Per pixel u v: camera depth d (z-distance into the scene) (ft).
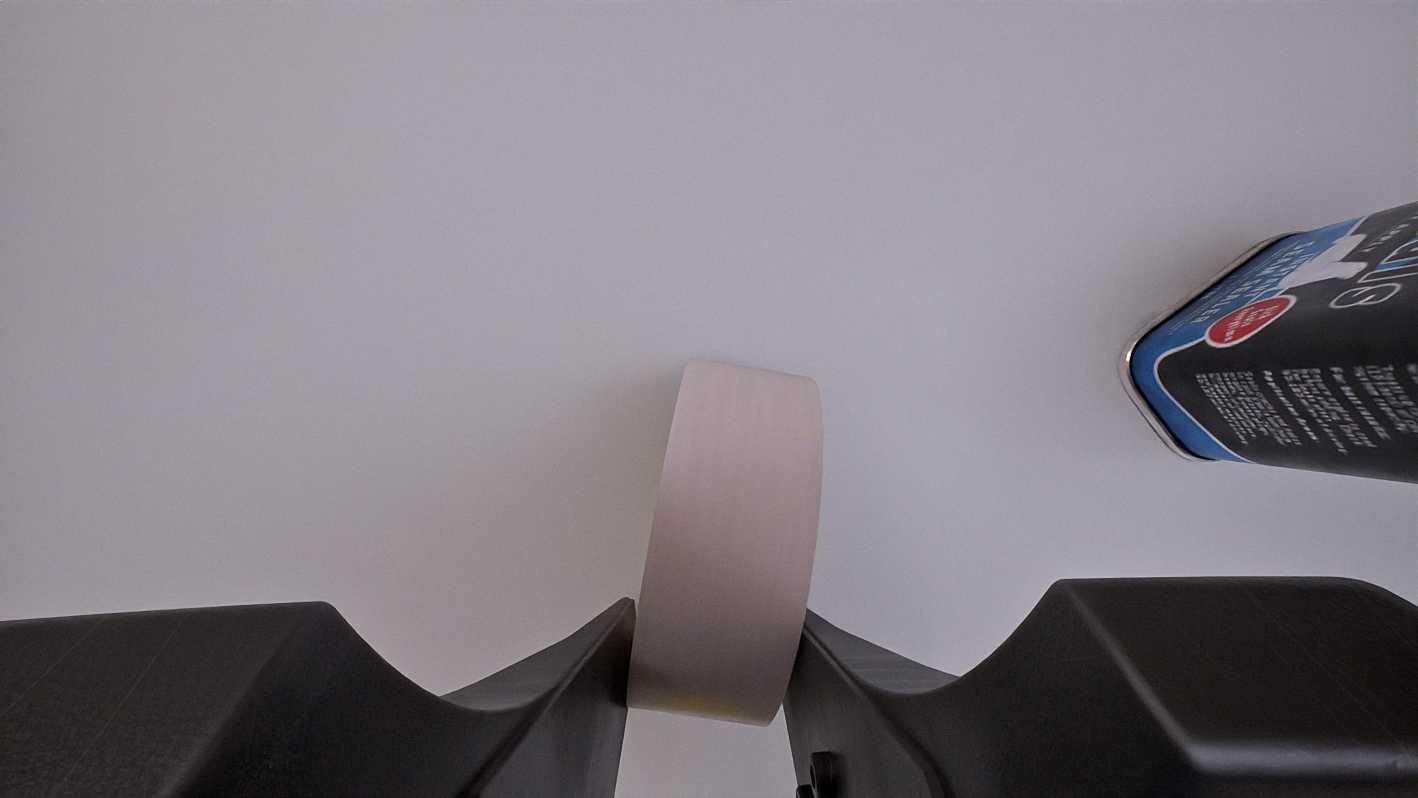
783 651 0.343
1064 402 0.612
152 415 0.579
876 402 0.605
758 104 0.598
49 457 0.576
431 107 0.586
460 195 0.588
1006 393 0.610
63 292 0.575
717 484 0.347
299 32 0.581
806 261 0.601
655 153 0.595
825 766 0.282
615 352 0.595
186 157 0.578
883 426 0.605
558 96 0.591
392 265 0.586
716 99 0.597
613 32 0.592
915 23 0.604
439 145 0.587
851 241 0.603
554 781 0.241
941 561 0.609
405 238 0.586
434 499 0.589
